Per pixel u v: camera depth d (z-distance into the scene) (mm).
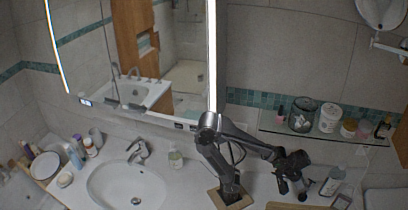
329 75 650
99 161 1015
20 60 1261
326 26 575
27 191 1239
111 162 1041
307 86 699
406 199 658
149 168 998
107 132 1198
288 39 642
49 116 1508
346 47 581
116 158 1043
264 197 838
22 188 1190
